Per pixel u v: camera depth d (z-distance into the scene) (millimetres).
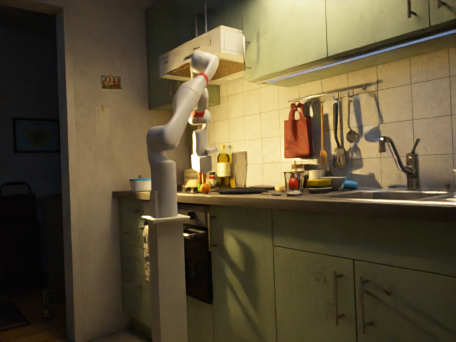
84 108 2529
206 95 1800
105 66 2622
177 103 1494
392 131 1748
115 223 2631
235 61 2100
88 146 2537
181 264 1434
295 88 2173
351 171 1914
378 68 1792
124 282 2501
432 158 1619
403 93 1706
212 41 1989
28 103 3935
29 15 3578
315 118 2073
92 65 2569
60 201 2858
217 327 1830
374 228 1205
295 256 1453
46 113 4035
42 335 2595
